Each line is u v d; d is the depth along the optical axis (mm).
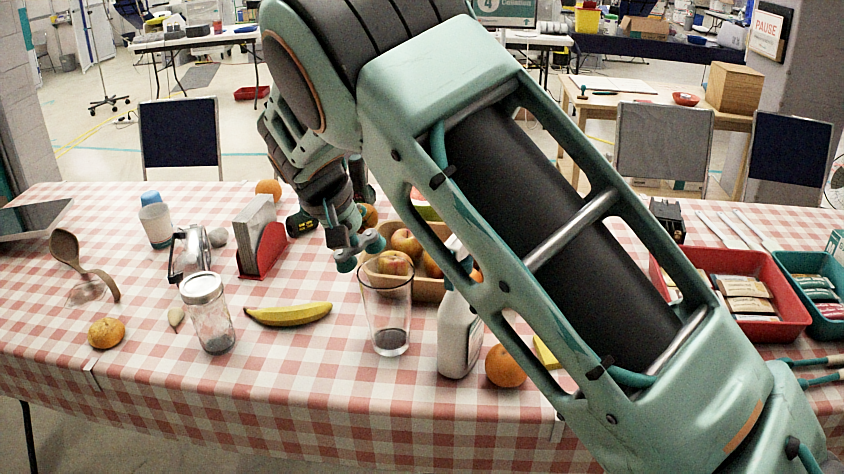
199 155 1877
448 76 214
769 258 947
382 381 769
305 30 205
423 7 220
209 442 816
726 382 192
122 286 964
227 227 1176
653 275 962
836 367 745
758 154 1782
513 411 717
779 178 1787
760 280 967
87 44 7520
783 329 783
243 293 955
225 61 6813
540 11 5791
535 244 212
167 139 1862
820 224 1196
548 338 198
